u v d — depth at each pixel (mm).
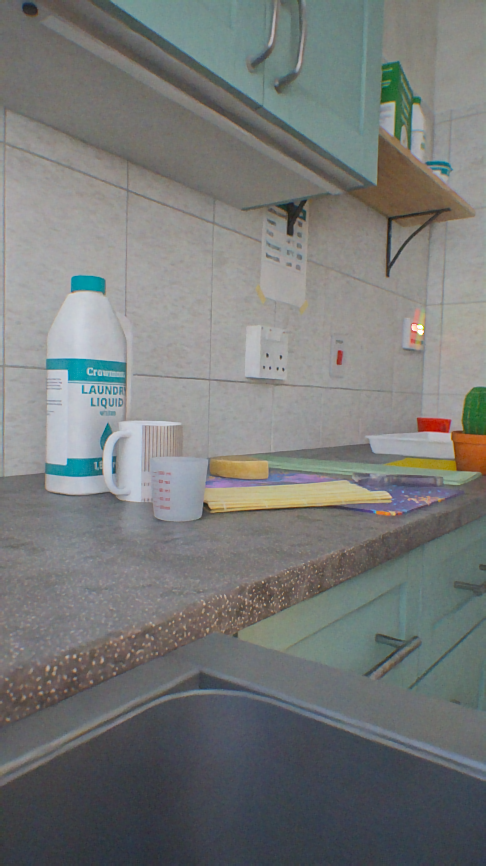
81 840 275
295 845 305
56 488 813
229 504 721
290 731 309
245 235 1452
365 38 1176
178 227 1267
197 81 854
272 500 747
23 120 973
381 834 280
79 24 716
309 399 1727
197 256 1319
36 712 295
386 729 288
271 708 315
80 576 447
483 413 1158
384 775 280
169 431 772
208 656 364
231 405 1443
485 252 2261
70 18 706
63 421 801
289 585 484
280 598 474
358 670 687
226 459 1013
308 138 1032
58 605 384
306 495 799
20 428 1000
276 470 1163
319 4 1049
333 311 1807
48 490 823
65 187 1043
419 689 825
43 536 570
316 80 1055
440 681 894
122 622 358
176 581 441
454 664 944
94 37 735
